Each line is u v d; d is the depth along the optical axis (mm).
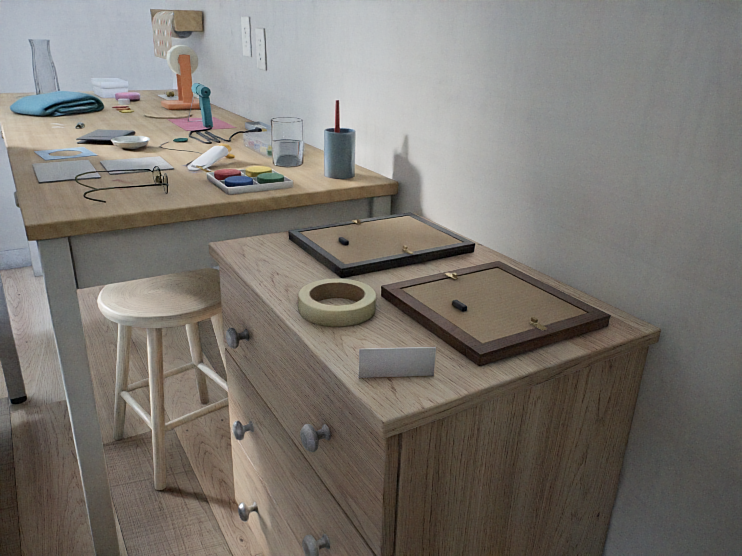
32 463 1558
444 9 1082
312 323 790
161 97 2433
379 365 670
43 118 1881
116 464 1562
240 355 1047
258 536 1153
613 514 946
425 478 683
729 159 702
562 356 731
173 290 1469
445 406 640
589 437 832
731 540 783
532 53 925
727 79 689
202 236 1134
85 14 2528
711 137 715
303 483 878
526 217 995
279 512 1007
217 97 2267
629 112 801
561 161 912
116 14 2583
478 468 728
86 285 1058
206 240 1141
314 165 1409
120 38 2621
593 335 783
